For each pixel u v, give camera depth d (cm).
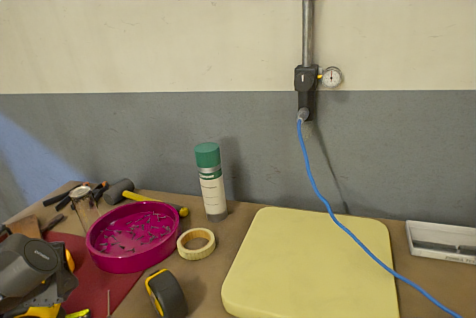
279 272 64.8
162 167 109.1
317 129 82.9
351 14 67.6
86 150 118.6
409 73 69.1
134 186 107.3
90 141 115.4
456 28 62.4
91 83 101.9
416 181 80.4
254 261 68.3
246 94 85.1
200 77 87.4
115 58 94.0
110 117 106.2
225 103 88.6
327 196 91.7
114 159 115.6
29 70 108.8
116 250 78.6
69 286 54.0
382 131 77.3
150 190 109.1
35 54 104.3
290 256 68.6
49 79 107.6
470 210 79.1
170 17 81.9
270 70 79.6
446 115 70.6
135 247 79.2
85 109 108.5
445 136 72.8
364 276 61.6
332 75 70.1
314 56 74.3
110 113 105.3
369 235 72.2
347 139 81.4
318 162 87.5
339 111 78.6
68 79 104.5
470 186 76.3
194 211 94.9
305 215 81.5
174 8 80.4
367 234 72.5
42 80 108.9
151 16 83.6
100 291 69.5
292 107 82.4
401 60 68.5
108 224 88.4
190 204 98.6
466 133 70.9
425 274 65.2
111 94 101.2
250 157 94.5
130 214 92.7
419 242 72.0
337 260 66.2
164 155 106.0
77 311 65.1
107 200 101.6
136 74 94.2
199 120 94.4
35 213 102.3
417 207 83.7
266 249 71.4
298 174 91.5
